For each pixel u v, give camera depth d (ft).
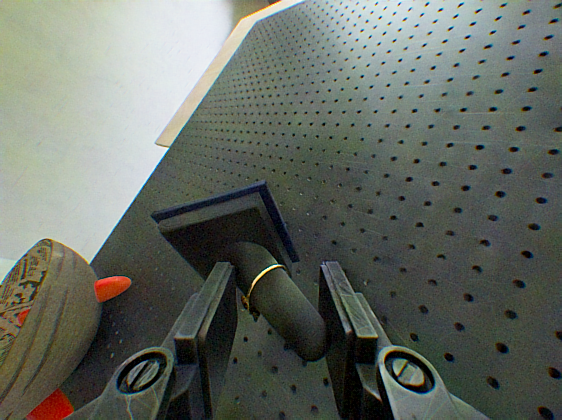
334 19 1.593
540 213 0.589
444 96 0.902
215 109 1.961
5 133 5.362
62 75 5.806
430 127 0.870
